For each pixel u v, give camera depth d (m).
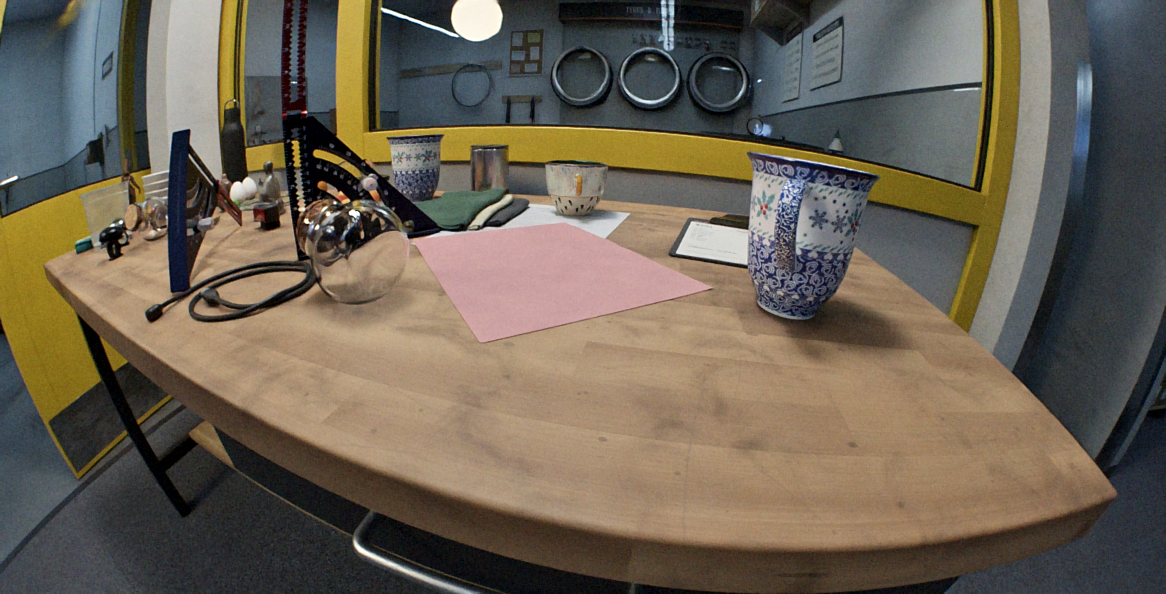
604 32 4.071
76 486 0.543
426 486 0.145
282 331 0.245
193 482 0.813
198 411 0.192
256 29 2.456
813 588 0.127
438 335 0.259
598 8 3.783
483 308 0.300
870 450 0.163
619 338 0.268
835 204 0.247
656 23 3.947
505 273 0.372
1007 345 0.651
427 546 0.240
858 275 0.428
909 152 1.102
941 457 0.150
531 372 0.226
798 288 0.281
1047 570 0.487
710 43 3.883
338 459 0.154
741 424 0.188
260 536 0.741
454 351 0.242
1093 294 0.878
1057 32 0.358
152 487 0.724
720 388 0.217
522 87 4.525
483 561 0.230
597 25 4.053
